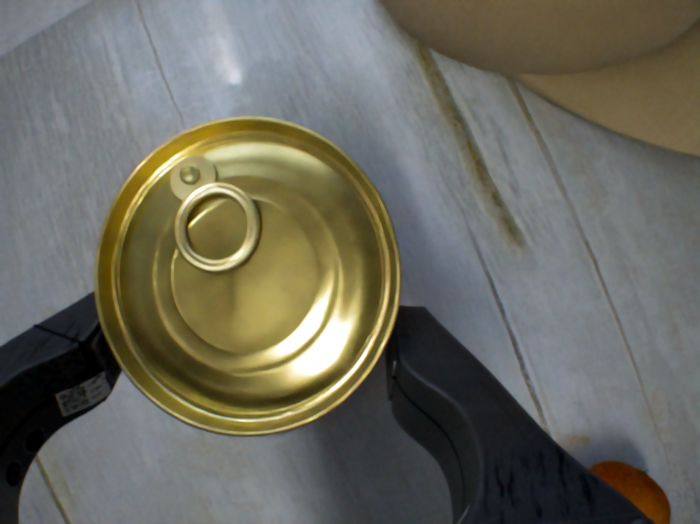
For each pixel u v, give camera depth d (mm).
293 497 202
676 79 173
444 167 202
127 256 106
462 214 201
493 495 69
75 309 106
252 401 102
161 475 208
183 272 104
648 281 192
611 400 192
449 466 93
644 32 153
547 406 194
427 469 198
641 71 176
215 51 214
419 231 202
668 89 175
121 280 106
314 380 101
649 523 57
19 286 219
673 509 187
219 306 103
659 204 193
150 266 105
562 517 65
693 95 173
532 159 199
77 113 219
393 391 105
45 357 90
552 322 196
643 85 177
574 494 68
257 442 205
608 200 195
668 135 179
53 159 220
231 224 104
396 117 205
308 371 101
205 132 103
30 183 220
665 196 193
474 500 68
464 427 83
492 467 73
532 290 197
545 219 198
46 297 217
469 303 199
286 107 210
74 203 217
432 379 92
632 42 159
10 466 83
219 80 213
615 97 182
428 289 201
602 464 176
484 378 92
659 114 178
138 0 219
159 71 216
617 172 195
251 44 212
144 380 102
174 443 208
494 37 172
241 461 205
